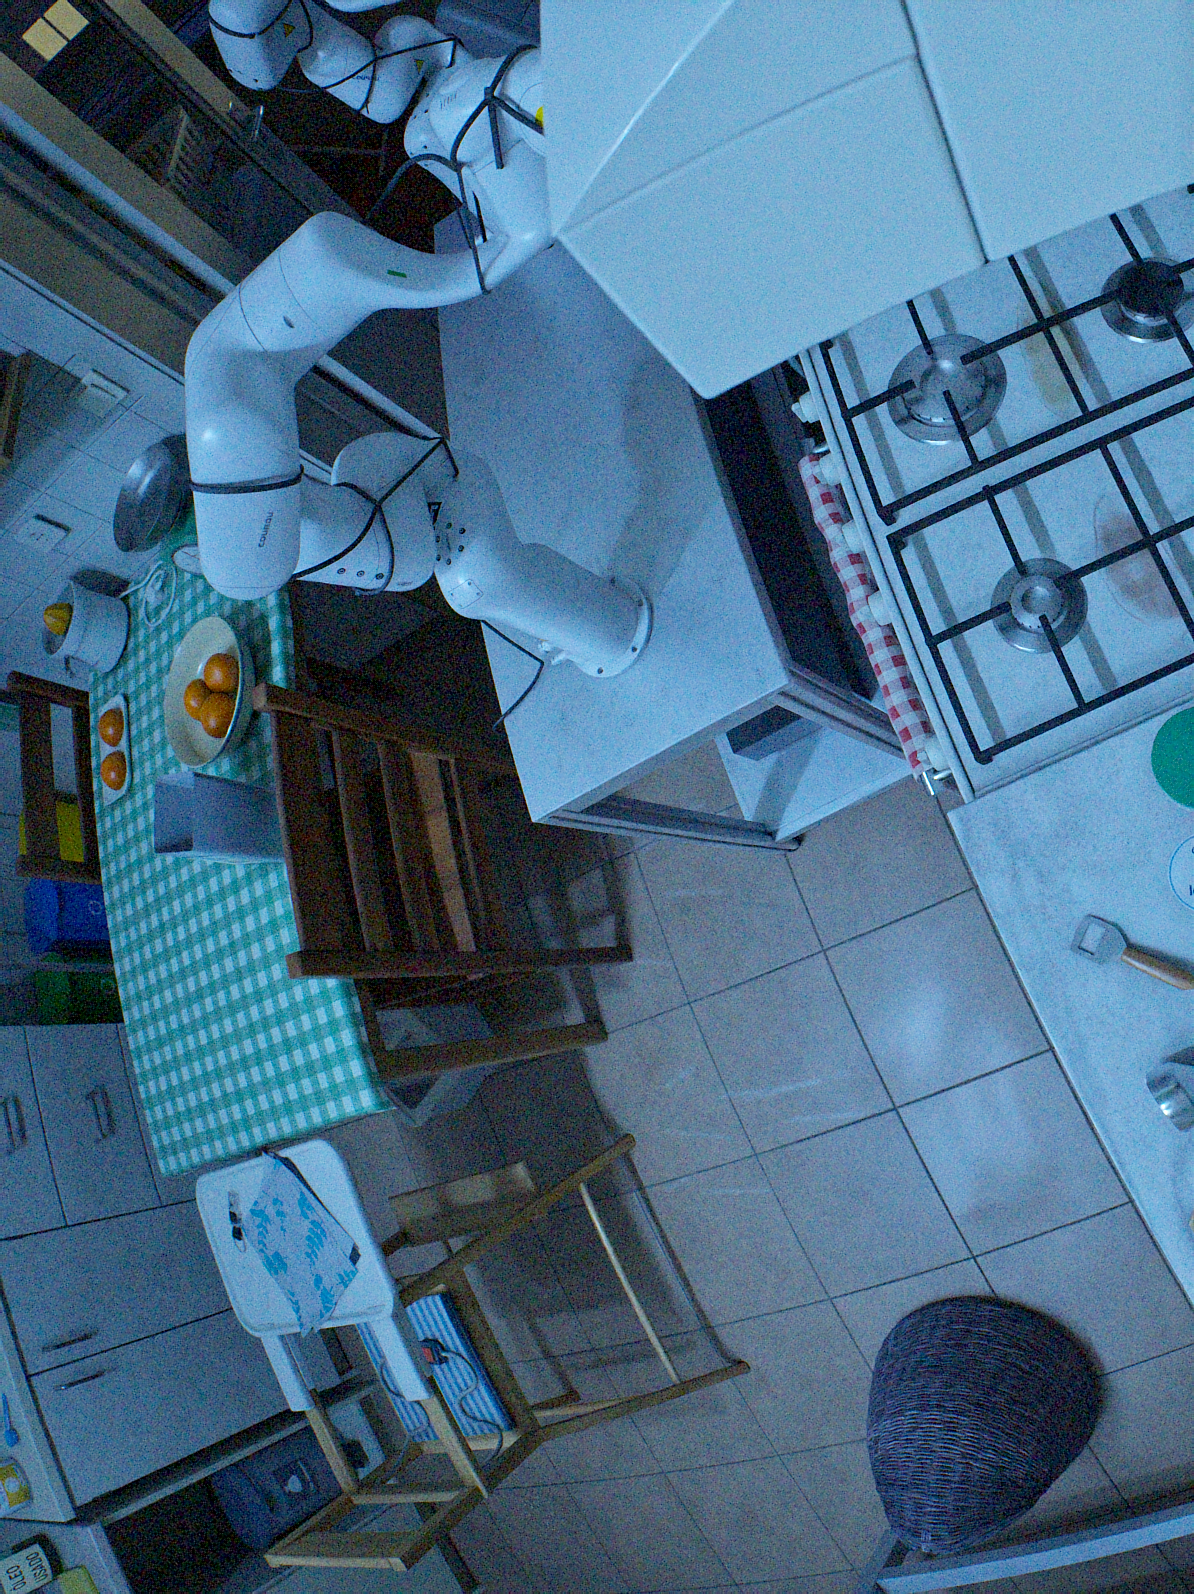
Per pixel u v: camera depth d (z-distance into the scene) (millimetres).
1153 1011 860
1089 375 1106
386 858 1312
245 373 428
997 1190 1581
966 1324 1407
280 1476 964
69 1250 815
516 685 1043
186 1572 697
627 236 181
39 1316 676
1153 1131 825
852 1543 1306
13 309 671
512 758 1562
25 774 937
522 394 1165
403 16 894
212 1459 832
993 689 1003
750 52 157
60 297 725
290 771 970
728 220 193
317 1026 957
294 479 473
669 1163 1577
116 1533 654
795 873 1762
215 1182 860
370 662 1894
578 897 1740
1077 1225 1560
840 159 194
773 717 1601
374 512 647
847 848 1777
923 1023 1679
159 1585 629
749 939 1722
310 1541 580
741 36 153
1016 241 250
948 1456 1084
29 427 810
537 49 467
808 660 1629
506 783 1629
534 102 459
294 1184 873
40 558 980
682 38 151
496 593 790
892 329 1131
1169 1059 847
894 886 1756
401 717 1853
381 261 486
